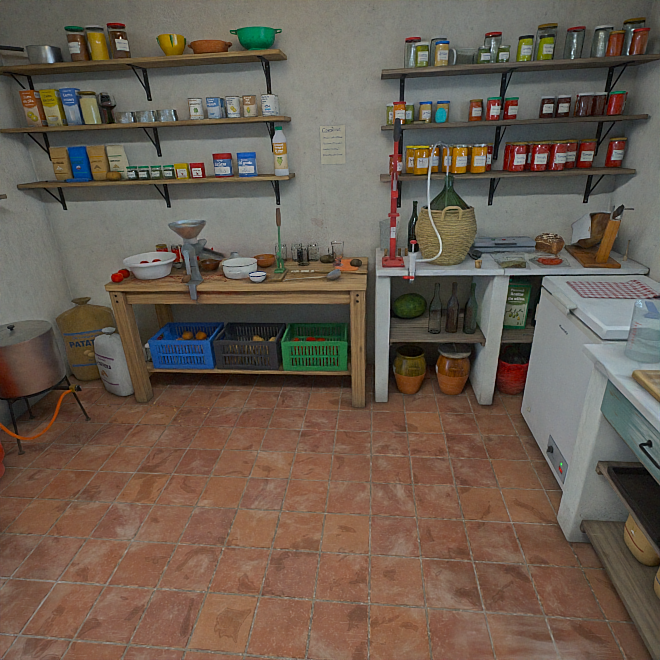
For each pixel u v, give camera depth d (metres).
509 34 2.308
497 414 2.570
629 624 1.459
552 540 1.767
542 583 1.602
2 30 2.536
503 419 2.519
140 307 3.188
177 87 2.569
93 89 2.619
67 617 1.552
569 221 2.659
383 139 2.574
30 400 2.832
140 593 1.625
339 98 2.508
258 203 2.799
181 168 2.582
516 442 2.330
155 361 2.798
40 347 2.306
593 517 1.691
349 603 1.563
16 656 1.439
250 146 2.663
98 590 1.643
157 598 1.605
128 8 2.429
